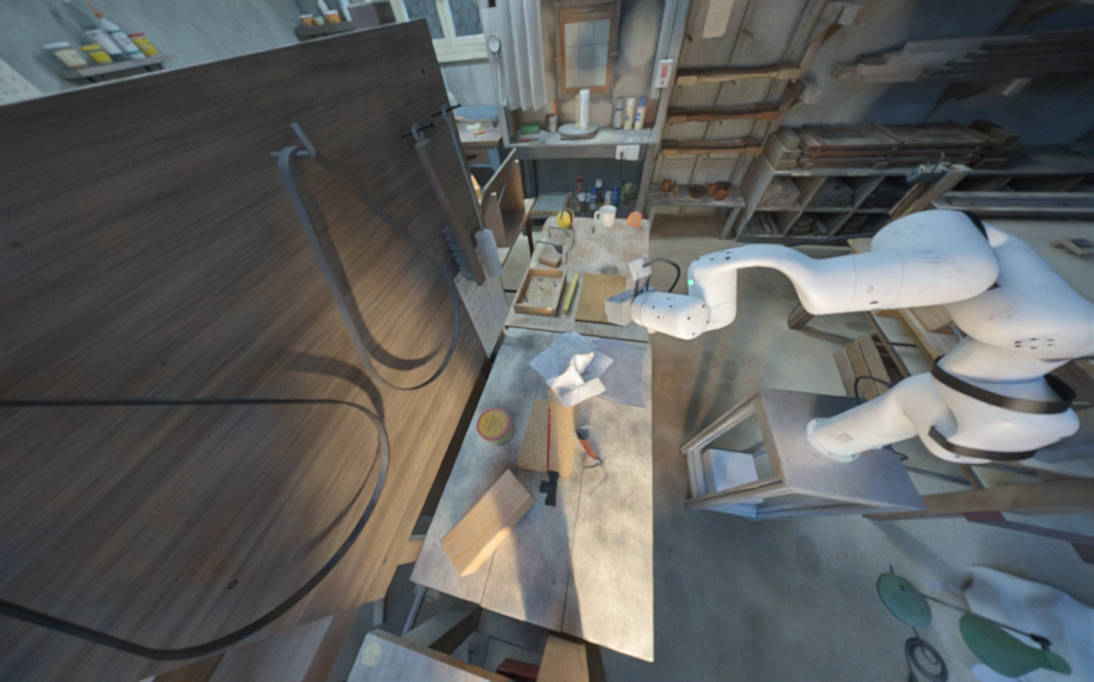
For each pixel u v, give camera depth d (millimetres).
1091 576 1094
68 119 157
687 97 2199
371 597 456
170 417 211
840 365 1696
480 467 732
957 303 374
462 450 763
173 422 212
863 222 2262
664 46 1623
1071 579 1093
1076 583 1086
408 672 525
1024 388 393
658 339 1976
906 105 1990
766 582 1163
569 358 826
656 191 2605
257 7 2007
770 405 823
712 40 1934
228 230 228
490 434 696
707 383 1737
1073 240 926
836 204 2166
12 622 161
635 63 1986
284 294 274
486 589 580
